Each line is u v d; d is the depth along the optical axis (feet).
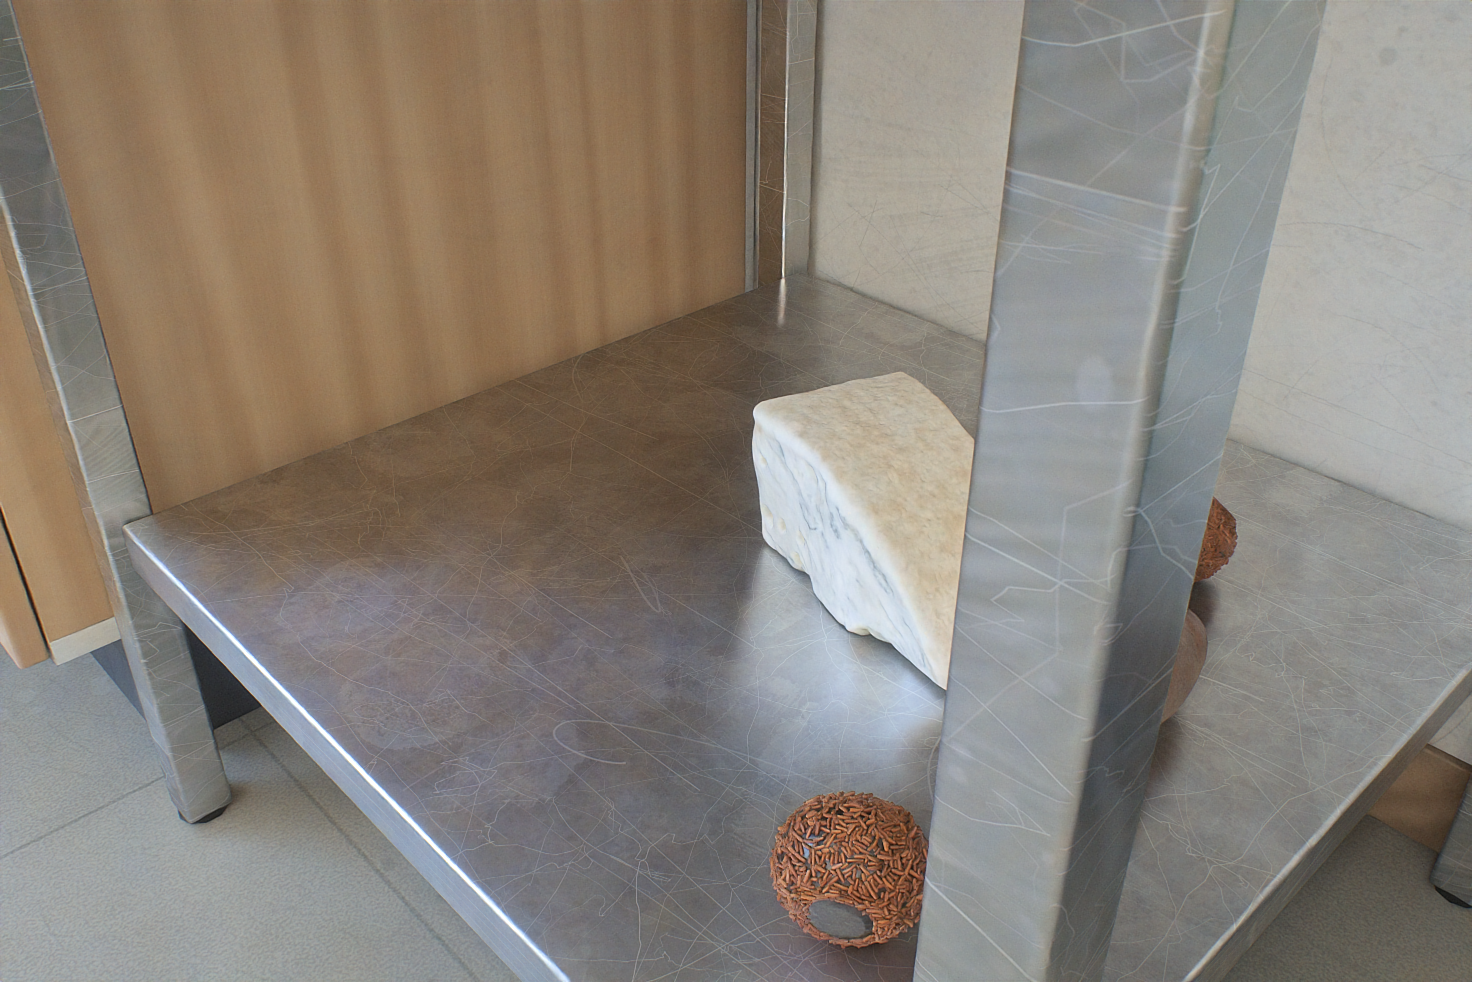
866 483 1.980
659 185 3.235
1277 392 2.590
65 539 2.523
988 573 0.711
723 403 2.746
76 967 2.426
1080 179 0.579
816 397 2.135
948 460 2.038
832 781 1.794
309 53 2.488
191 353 2.555
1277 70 0.554
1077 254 0.594
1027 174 0.599
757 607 2.135
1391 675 1.990
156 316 2.478
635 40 3.012
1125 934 1.574
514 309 3.069
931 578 1.928
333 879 2.606
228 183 2.476
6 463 2.389
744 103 3.328
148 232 2.407
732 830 1.717
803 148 3.209
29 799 2.793
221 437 2.670
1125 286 0.582
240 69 2.409
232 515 2.370
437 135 2.748
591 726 1.889
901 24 2.944
